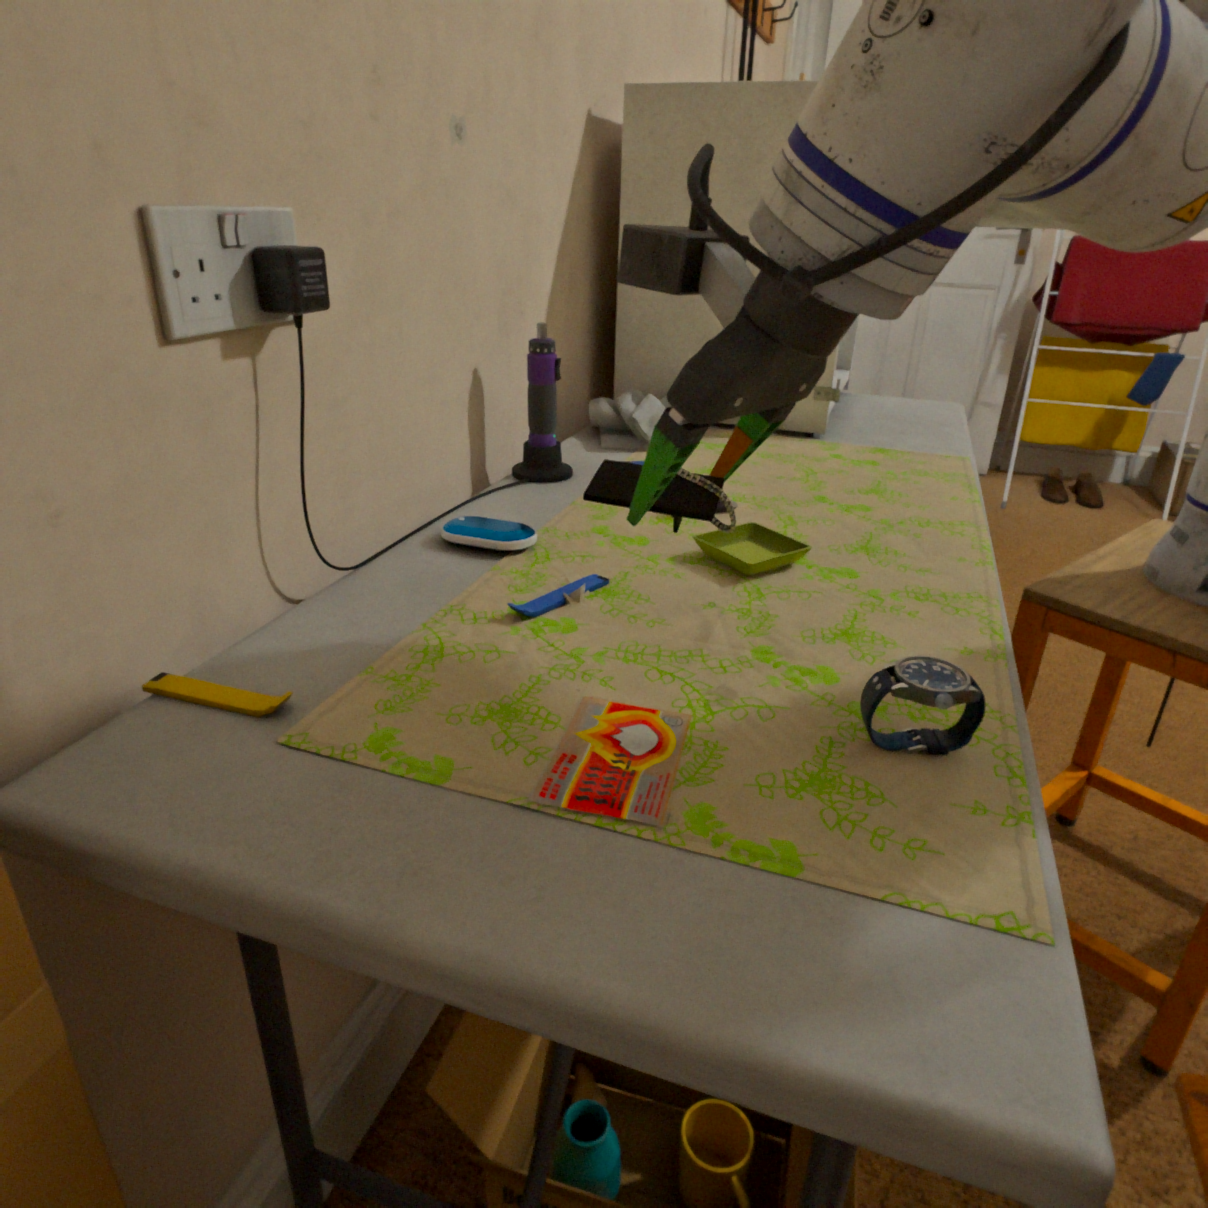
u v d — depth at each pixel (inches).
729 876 17.39
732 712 23.02
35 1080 16.75
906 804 19.63
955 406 61.27
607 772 20.10
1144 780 68.28
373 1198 27.11
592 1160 35.81
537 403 40.77
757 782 20.23
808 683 24.56
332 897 16.57
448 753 20.95
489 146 38.06
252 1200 32.94
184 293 23.02
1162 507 133.73
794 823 18.91
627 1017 14.46
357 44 28.55
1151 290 120.79
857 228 14.87
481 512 37.41
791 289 15.55
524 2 38.92
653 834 18.43
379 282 31.93
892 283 15.53
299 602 30.55
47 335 19.93
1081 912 55.05
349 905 16.39
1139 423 134.28
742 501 39.76
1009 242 132.37
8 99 18.23
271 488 28.15
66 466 20.95
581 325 52.43
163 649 24.88
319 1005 36.42
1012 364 145.12
